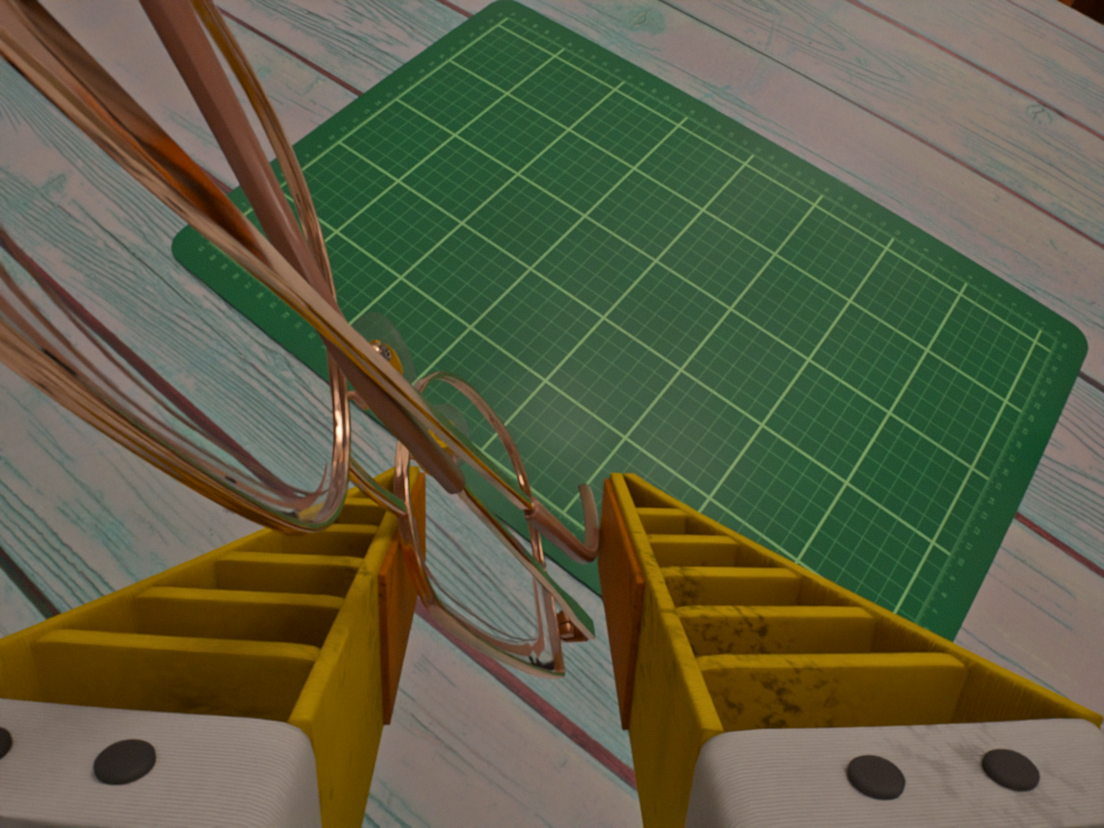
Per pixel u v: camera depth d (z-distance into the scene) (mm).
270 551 97
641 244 431
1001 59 539
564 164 457
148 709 71
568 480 363
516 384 385
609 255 426
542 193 445
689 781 64
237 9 514
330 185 439
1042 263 448
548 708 317
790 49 525
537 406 380
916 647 78
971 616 344
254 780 53
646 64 507
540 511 92
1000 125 504
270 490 71
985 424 390
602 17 528
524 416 377
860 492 368
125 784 51
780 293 421
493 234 429
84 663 69
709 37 525
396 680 99
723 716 73
